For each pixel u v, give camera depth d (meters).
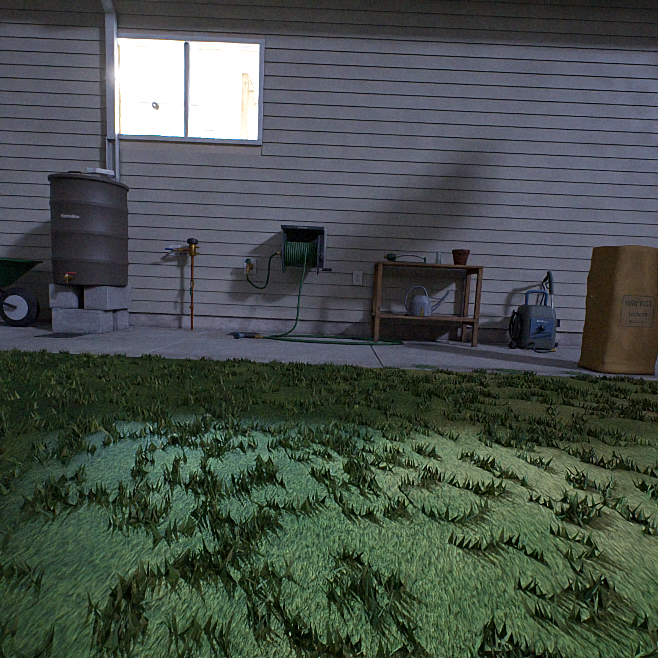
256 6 3.686
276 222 3.890
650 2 3.655
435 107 3.763
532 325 3.580
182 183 3.855
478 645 0.550
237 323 4.012
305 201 3.865
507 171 3.822
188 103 3.782
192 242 3.781
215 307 3.981
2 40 3.731
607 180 3.822
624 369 2.620
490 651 0.548
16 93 3.781
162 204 3.880
